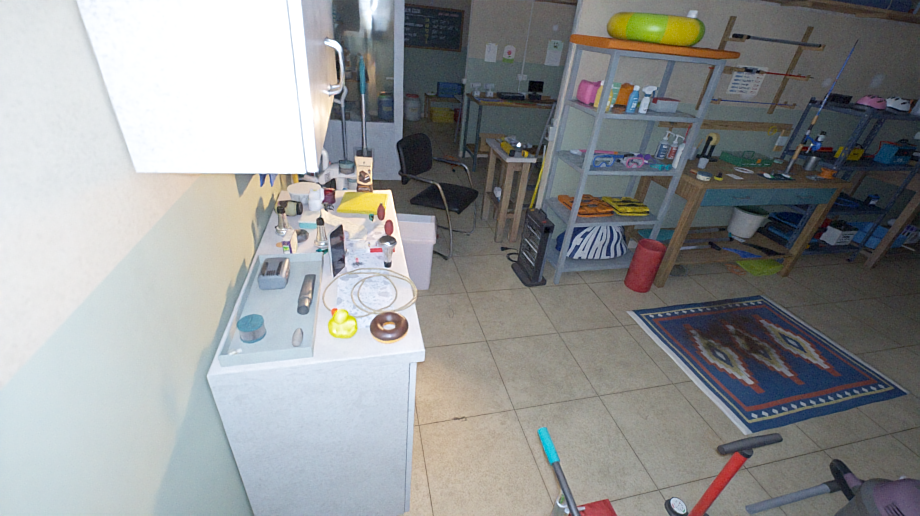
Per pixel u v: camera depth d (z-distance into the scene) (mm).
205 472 856
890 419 2087
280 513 1202
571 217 2628
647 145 3012
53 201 465
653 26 2049
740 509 1600
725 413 2011
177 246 770
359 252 1364
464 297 2661
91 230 527
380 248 1372
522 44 4904
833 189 2899
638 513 1548
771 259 3383
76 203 502
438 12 6599
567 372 2158
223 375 880
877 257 3565
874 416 2095
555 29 4908
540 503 1546
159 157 626
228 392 908
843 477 1610
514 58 4967
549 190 2957
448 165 5081
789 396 2153
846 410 2112
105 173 561
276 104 628
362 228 1514
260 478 1094
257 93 614
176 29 550
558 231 3231
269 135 649
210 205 947
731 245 3273
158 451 670
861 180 3685
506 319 2502
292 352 919
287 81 616
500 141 3366
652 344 2426
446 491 1552
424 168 3188
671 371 2240
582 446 1778
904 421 2085
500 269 3013
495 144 3265
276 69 604
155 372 671
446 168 4970
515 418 1872
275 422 996
